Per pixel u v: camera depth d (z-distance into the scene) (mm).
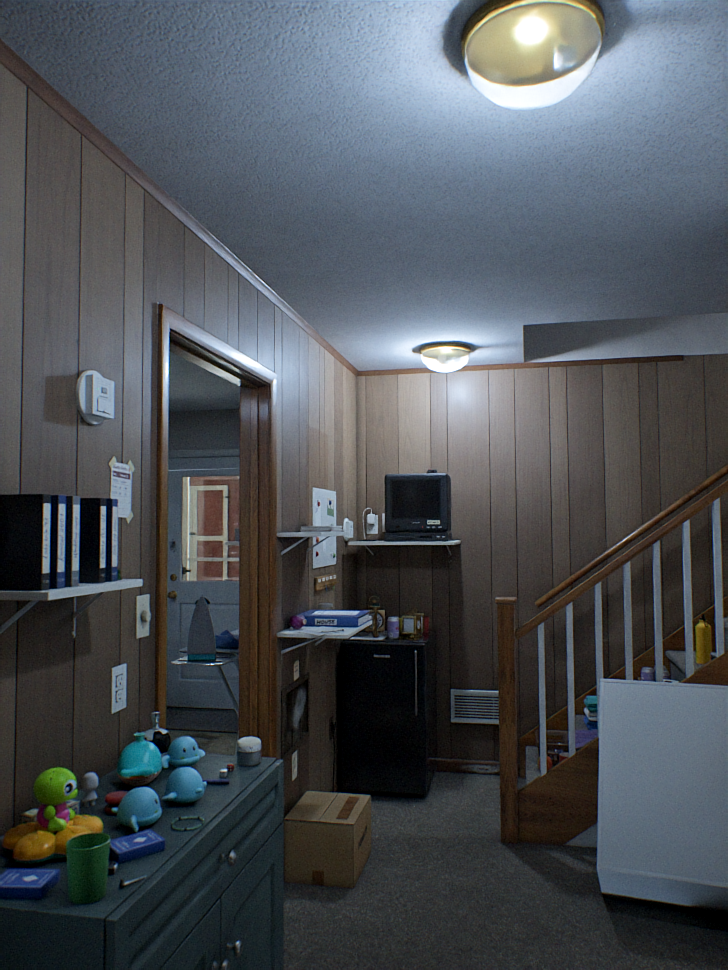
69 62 1591
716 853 2669
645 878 2702
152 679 2122
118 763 1807
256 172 2087
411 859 3324
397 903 2935
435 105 1761
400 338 3925
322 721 3847
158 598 2149
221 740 5215
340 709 4216
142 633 2067
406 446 4662
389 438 4687
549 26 1382
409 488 4242
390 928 2752
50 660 1672
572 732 3475
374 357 4358
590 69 1489
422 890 3039
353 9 1434
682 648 4244
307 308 3380
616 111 1791
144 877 1321
